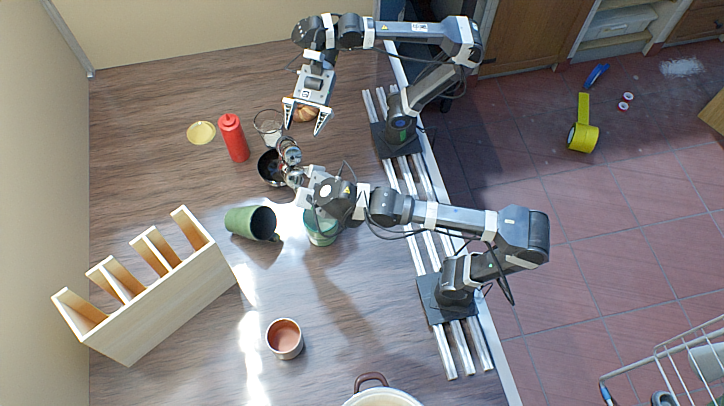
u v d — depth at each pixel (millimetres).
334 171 1525
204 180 1503
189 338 1297
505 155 2489
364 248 1416
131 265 1381
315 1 1654
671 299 2178
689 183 2437
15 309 1005
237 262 1390
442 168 2449
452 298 1226
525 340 2089
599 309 2152
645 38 2700
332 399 1238
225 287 1339
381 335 1309
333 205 959
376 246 1419
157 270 1282
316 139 1576
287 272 1380
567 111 2616
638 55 2796
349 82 1679
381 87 1646
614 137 2549
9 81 1162
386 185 1507
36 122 1249
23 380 985
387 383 1153
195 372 1260
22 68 1236
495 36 2348
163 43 1655
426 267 1394
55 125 1350
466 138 2530
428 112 2597
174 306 1215
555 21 2365
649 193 2408
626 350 2078
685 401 1995
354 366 1273
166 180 1501
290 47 1742
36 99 1274
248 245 1413
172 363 1269
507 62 2538
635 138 2548
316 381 1256
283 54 1728
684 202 2390
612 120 2596
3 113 1109
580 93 2669
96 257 1390
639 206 2376
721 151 2522
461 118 2584
